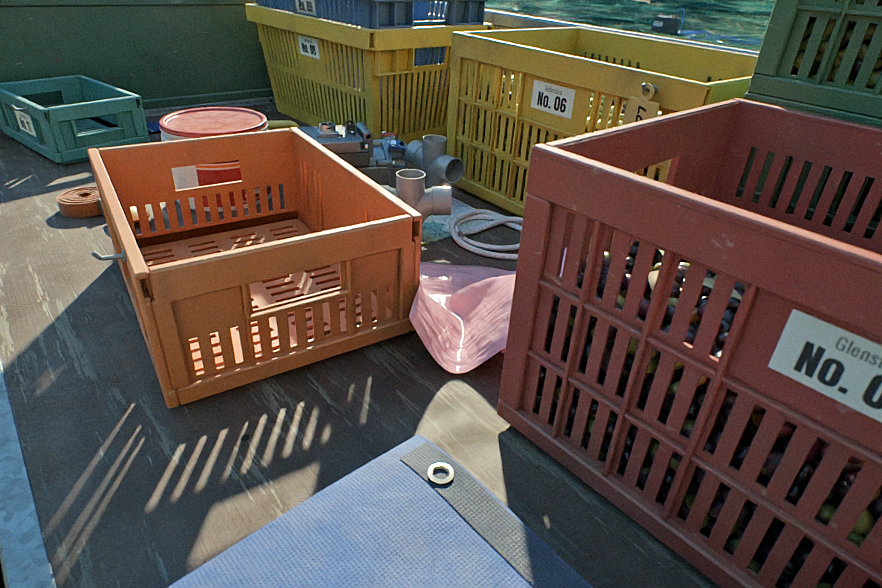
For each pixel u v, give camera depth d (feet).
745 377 1.276
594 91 2.830
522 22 4.653
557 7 45.187
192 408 1.984
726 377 1.299
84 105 3.879
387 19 4.047
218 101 5.536
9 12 4.315
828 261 1.053
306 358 2.146
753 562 1.467
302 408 2.012
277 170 3.077
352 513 1.452
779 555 1.348
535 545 1.407
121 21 4.781
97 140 4.047
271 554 1.358
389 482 1.541
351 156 3.313
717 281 1.258
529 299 1.683
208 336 1.913
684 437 1.459
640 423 1.524
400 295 2.273
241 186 3.010
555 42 4.034
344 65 4.346
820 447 1.272
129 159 2.661
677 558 1.579
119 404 1.983
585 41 4.097
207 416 1.955
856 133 1.901
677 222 1.256
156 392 2.044
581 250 1.519
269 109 5.534
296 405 2.023
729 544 1.487
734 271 1.193
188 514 1.620
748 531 1.392
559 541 1.606
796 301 1.117
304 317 2.092
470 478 1.558
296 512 1.465
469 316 2.491
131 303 2.525
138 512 1.617
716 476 1.390
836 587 1.264
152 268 1.694
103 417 1.926
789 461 1.258
